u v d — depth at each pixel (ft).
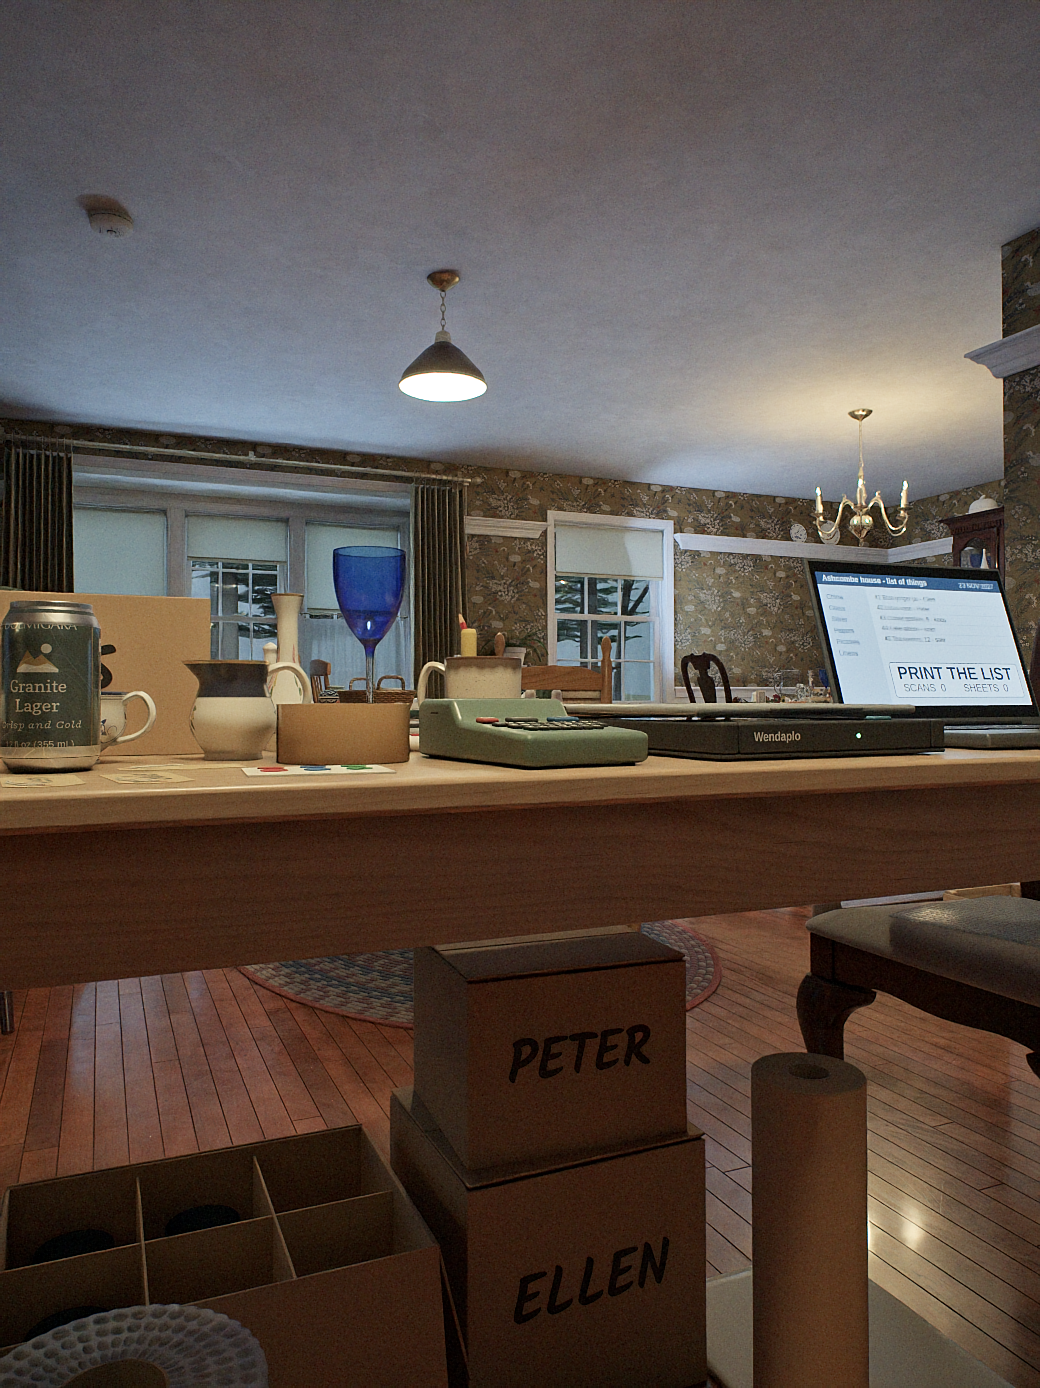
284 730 2.556
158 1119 6.076
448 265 11.390
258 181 9.539
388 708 2.561
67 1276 3.142
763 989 8.772
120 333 13.465
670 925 11.191
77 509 19.790
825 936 4.804
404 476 20.456
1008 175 9.467
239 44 7.550
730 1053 7.185
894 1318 4.052
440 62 7.769
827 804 2.657
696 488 23.359
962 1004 4.102
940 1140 5.757
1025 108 8.395
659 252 11.074
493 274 11.634
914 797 2.783
